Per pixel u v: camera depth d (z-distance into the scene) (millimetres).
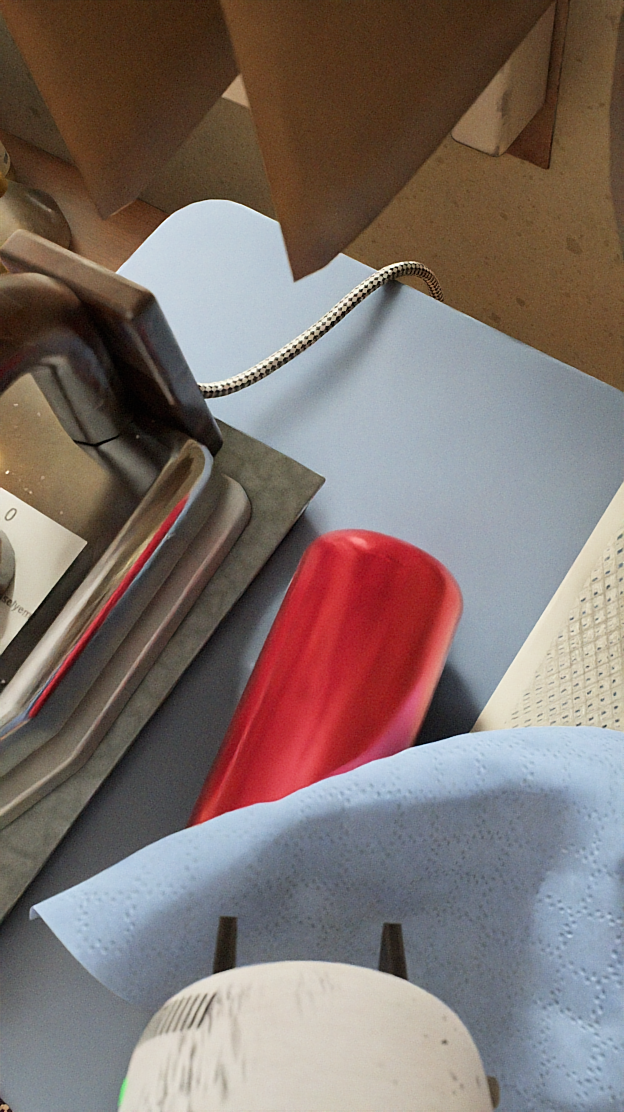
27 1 156
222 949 199
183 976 232
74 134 181
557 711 310
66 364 269
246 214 421
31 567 291
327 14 143
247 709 273
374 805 244
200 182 751
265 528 342
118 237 547
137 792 320
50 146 878
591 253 529
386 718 266
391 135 178
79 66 172
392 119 175
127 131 191
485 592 332
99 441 307
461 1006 267
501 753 263
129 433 308
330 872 239
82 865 313
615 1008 238
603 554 326
